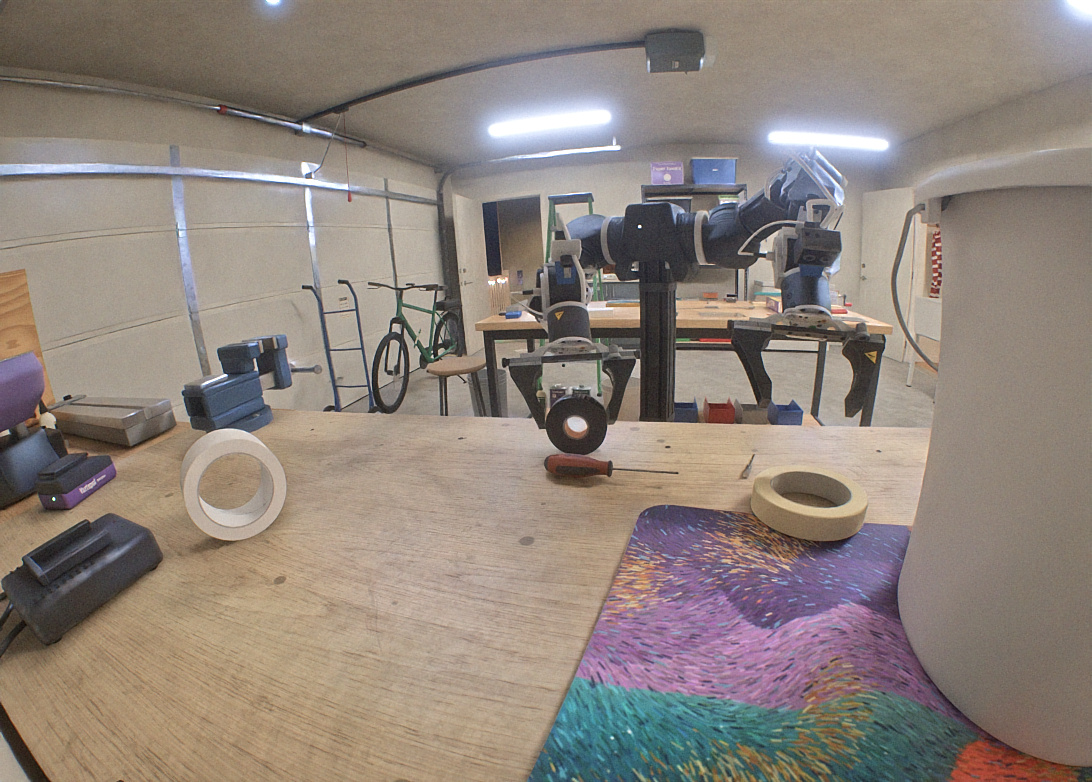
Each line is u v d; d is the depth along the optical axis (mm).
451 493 464
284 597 305
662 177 4547
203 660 232
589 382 4062
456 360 2489
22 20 657
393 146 4209
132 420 690
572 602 301
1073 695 90
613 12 1880
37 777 131
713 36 2009
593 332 1857
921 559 200
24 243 1164
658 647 249
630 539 361
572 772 175
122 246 1702
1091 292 82
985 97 1958
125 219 1688
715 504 407
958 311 163
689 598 287
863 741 158
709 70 2608
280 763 172
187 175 2024
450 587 322
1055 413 105
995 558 136
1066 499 101
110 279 1662
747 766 164
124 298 1762
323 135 3127
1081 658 89
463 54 2317
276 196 2786
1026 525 120
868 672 198
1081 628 90
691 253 767
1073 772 87
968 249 144
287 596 306
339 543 379
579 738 193
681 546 345
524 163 5381
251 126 2470
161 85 1682
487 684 235
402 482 493
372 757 184
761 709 194
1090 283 82
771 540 336
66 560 242
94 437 739
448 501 448
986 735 132
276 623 276
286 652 251
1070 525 99
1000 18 1069
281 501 407
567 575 330
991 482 141
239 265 2551
